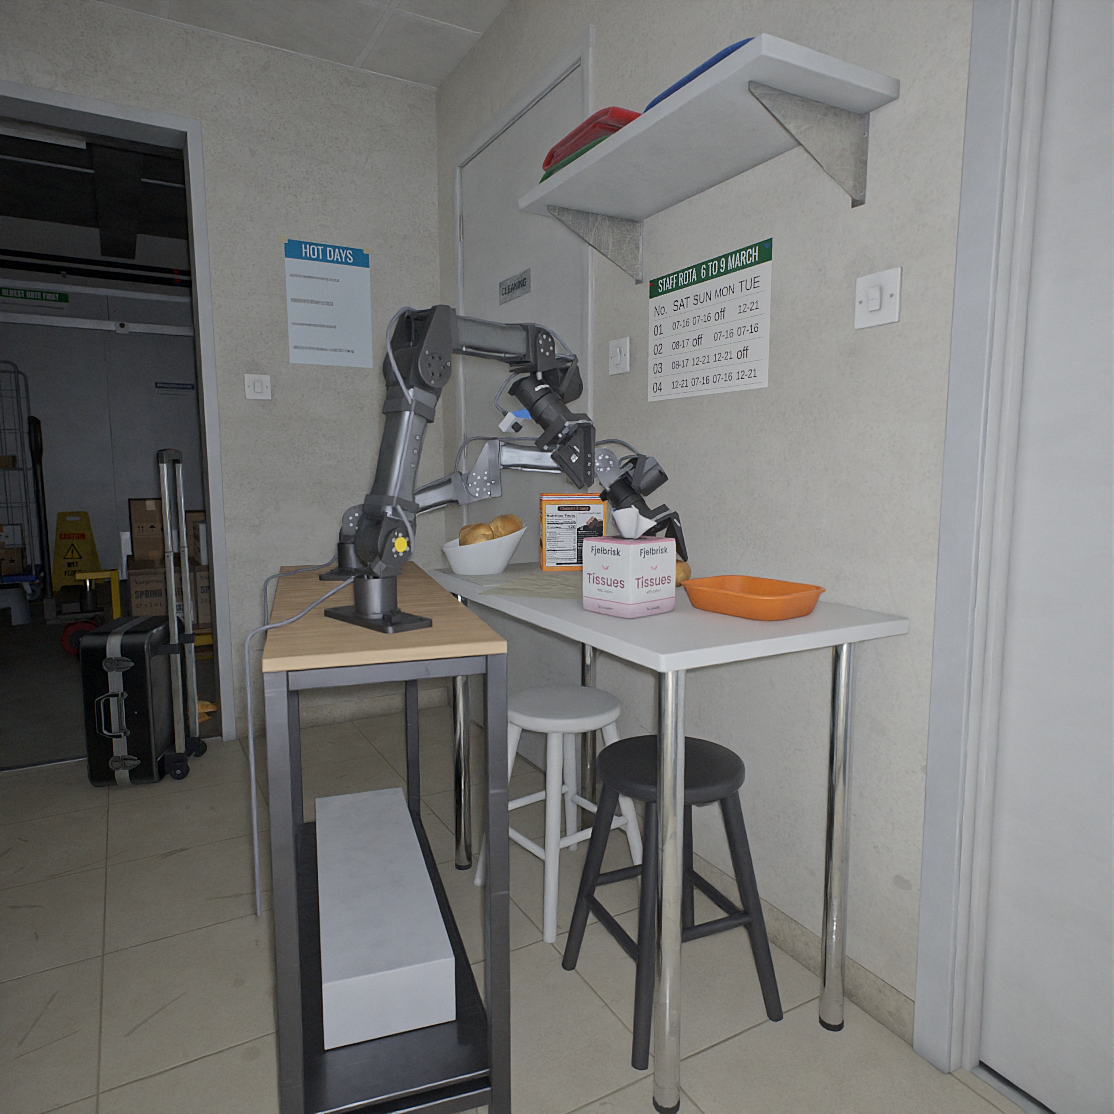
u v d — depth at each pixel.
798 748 1.520
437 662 0.984
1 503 6.306
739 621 1.249
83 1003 1.447
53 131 2.757
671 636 1.140
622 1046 1.331
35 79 2.349
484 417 2.726
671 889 1.149
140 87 2.477
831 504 1.413
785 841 1.567
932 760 1.253
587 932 1.651
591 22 1.995
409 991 1.151
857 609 1.351
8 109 2.399
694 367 1.720
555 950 1.590
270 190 2.687
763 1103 1.215
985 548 1.181
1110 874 1.102
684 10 1.684
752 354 1.562
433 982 1.162
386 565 1.094
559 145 1.687
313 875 1.596
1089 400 1.087
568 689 1.858
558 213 1.753
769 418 1.534
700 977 1.508
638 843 1.767
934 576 1.243
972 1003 1.267
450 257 2.899
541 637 2.448
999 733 1.227
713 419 1.678
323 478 2.871
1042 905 1.187
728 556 1.662
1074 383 1.102
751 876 1.378
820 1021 1.382
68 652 4.013
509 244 2.476
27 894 1.814
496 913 1.048
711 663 1.073
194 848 2.020
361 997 1.129
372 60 2.713
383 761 2.601
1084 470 1.097
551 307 2.266
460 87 2.725
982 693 1.216
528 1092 1.236
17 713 3.129
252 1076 1.272
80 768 2.558
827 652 1.442
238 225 2.650
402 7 2.403
